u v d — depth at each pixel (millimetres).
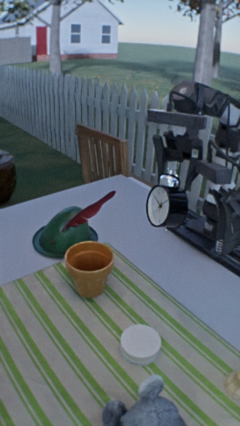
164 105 2229
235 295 928
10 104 4881
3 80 4835
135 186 1551
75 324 814
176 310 872
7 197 2690
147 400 469
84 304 878
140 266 1034
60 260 1041
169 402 470
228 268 1027
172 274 1005
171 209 667
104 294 916
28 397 622
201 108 679
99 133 1698
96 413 603
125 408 581
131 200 1424
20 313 832
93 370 697
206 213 1079
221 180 506
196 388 661
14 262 1018
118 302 891
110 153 1712
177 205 674
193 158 666
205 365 715
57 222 1062
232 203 540
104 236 1173
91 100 2959
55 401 620
